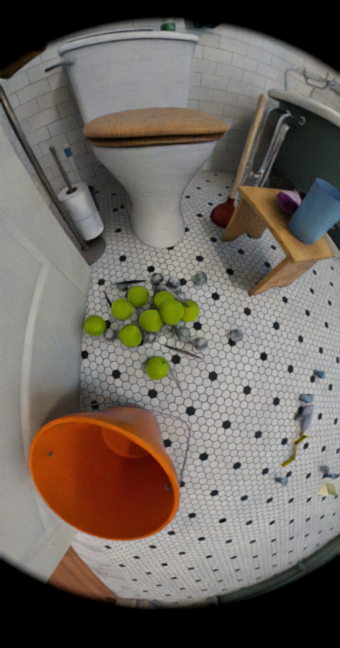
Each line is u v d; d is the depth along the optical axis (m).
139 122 0.188
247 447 0.387
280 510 0.273
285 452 0.367
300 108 0.192
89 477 0.247
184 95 0.300
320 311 0.529
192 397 0.446
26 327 0.261
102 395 0.445
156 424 0.356
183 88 0.270
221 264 0.587
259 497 0.312
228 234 0.578
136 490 0.243
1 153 0.111
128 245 0.616
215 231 0.643
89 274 0.540
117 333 0.506
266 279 0.439
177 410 0.434
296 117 0.220
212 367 0.473
